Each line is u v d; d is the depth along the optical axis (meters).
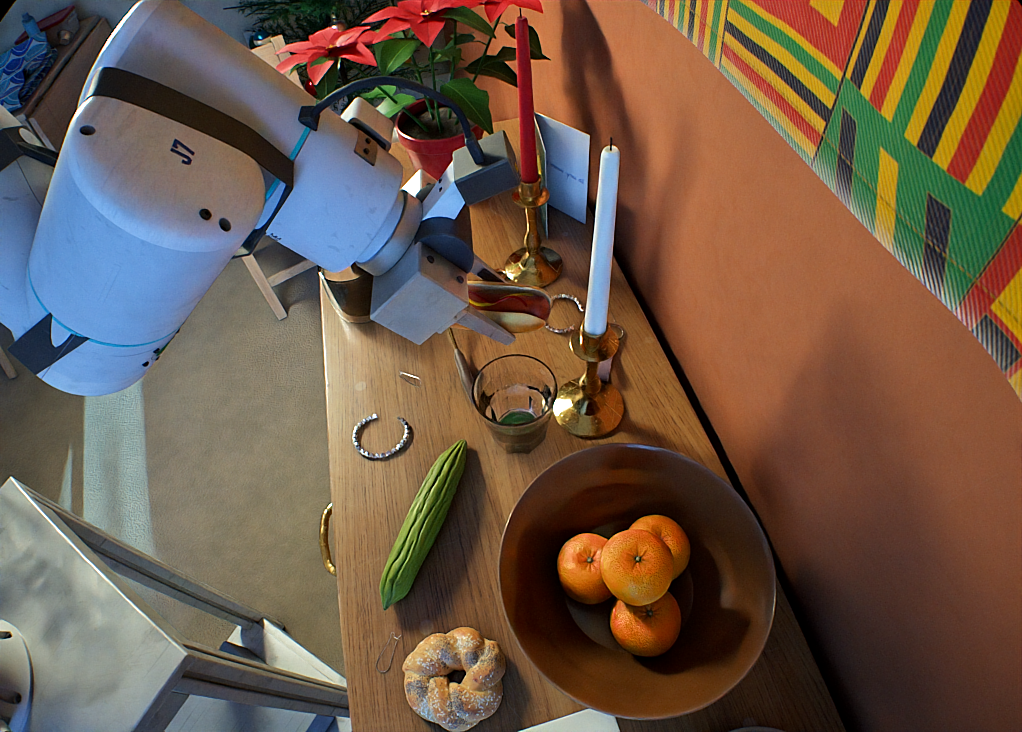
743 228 0.471
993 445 0.268
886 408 0.348
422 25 0.612
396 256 0.395
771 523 0.546
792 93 0.245
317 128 0.329
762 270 0.459
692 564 0.514
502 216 0.852
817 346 0.409
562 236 0.817
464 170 0.369
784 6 0.229
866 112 0.202
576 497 0.537
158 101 0.249
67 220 0.231
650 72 0.564
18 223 0.282
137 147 0.232
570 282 0.762
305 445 1.565
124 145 0.228
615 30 0.620
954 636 0.317
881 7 0.177
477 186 0.371
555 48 0.866
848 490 0.408
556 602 0.499
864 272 0.340
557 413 0.635
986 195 0.161
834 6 0.201
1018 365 0.170
